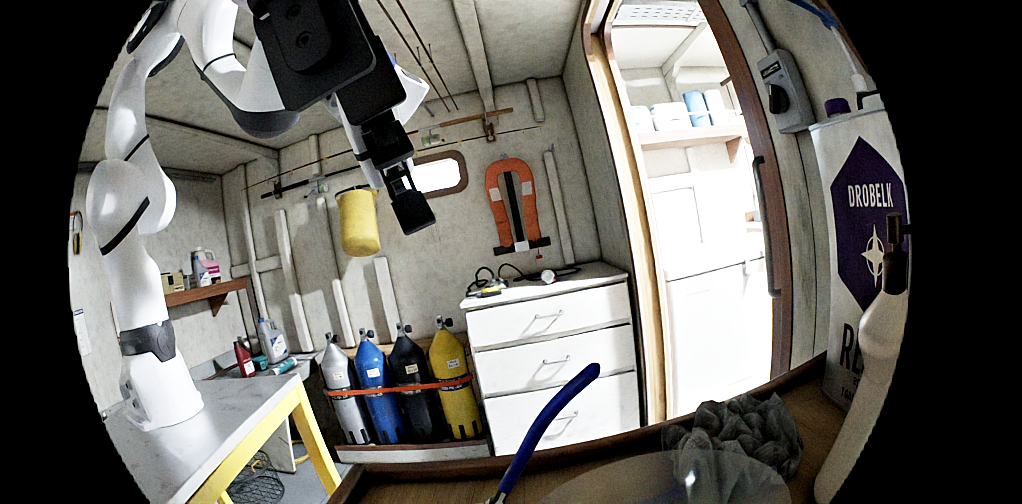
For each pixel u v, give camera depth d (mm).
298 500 1462
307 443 553
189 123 1311
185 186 1859
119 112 296
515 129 2118
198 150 1672
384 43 1330
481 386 1634
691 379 1525
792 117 353
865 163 143
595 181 1917
